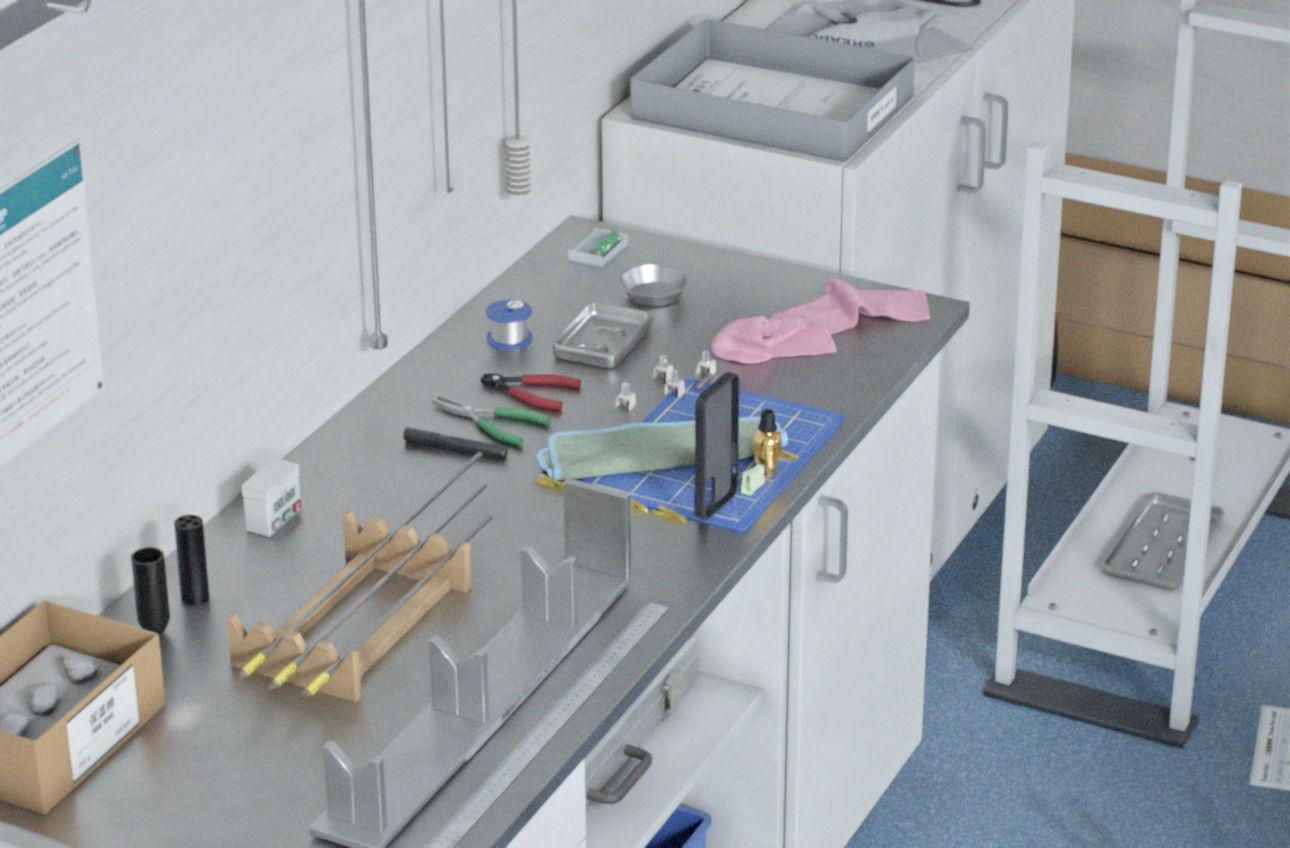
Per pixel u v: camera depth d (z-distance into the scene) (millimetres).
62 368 3278
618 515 3446
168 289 3438
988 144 4670
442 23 3812
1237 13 4823
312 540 3583
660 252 4230
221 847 3076
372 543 3516
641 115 4312
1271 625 4870
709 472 3603
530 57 4119
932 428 4182
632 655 3373
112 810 3130
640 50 4428
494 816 3120
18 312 3183
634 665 3356
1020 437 4502
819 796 4086
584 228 4296
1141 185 4272
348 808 3080
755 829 4040
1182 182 5006
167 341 3459
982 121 4523
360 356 3873
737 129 4250
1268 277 5732
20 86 3105
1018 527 4573
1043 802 4469
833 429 3797
